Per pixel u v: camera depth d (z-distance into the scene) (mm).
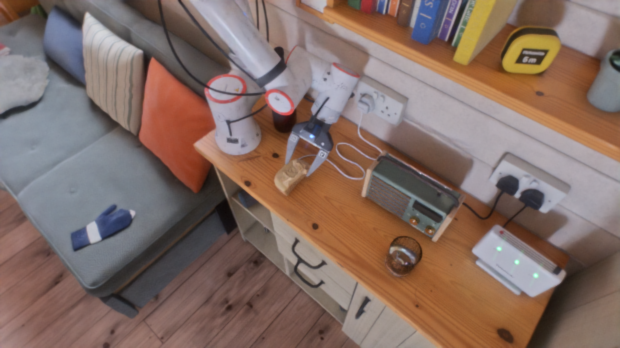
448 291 889
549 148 788
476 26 553
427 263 930
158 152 1485
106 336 1576
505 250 831
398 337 1042
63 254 1345
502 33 658
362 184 1068
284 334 1577
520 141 823
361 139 1166
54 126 1678
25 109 1738
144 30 1443
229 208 1650
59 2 1828
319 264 1050
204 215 1576
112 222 1392
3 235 1850
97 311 1636
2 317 1624
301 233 984
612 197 763
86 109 1738
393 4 675
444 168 1051
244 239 1801
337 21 707
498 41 645
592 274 867
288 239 1167
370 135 1175
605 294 753
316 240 967
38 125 1683
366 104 1009
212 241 1739
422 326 844
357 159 1120
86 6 1603
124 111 1572
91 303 1656
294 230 1058
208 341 1562
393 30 665
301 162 1048
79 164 1548
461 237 971
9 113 1736
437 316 856
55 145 1611
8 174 1528
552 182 811
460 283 900
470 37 571
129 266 1336
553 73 596
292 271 1631
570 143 748
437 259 936
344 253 946
